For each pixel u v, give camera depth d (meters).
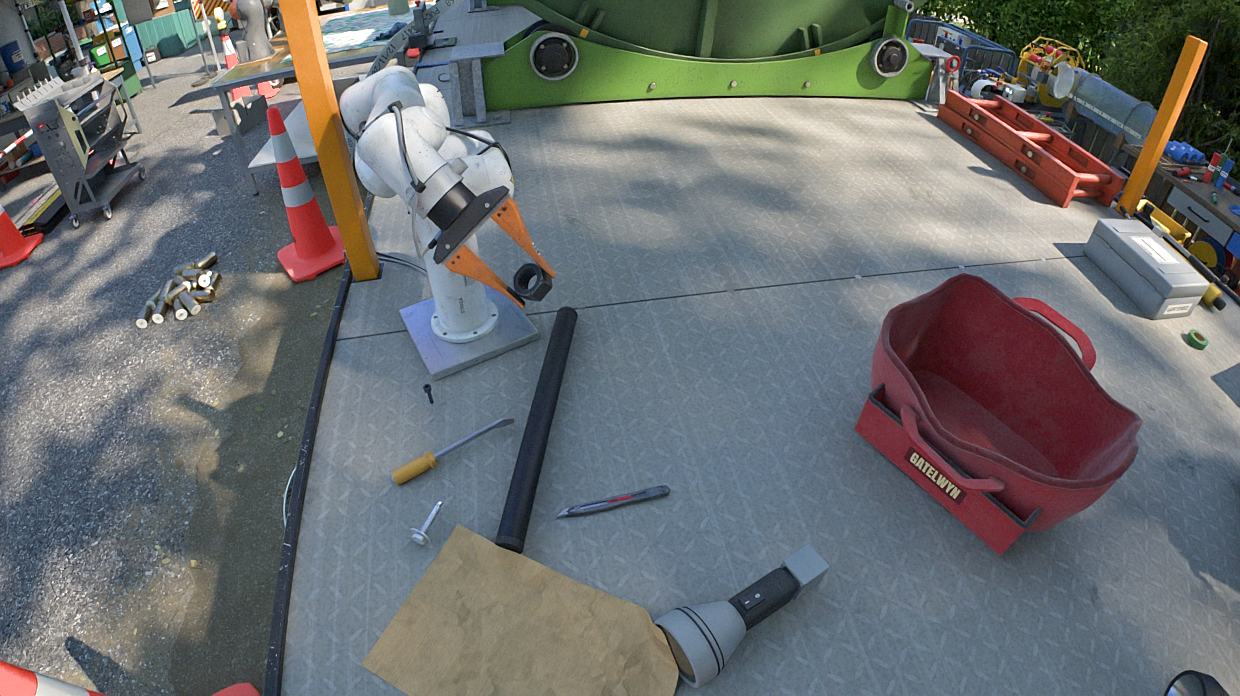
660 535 0.770
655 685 0.618
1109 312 1.127
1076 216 1.471
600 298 1.144
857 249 1.281
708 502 0.807
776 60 1.965
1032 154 1.570
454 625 0.670
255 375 2.348
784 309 1.119
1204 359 1.004
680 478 0.838
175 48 8.130
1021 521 0.654
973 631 0.638
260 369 2.375
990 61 4.482
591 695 0.610
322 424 0.907
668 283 1.179
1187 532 0.698
